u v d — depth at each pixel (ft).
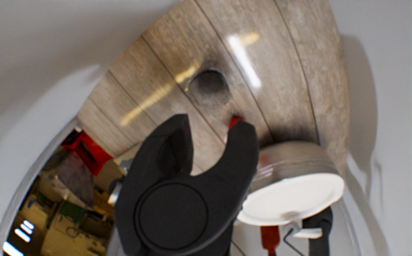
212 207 0.242
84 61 0.409
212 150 1.211
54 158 2.763
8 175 0.235
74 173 2.932
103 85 0.888
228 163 0.310
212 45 0.739
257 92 0.892
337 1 0.453
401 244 0.283
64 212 9.041
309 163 0.769
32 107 0.259
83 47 0.320
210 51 0.760
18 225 5.998
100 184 7.600
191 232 0.209
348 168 1.251
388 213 0.515
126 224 0.209
